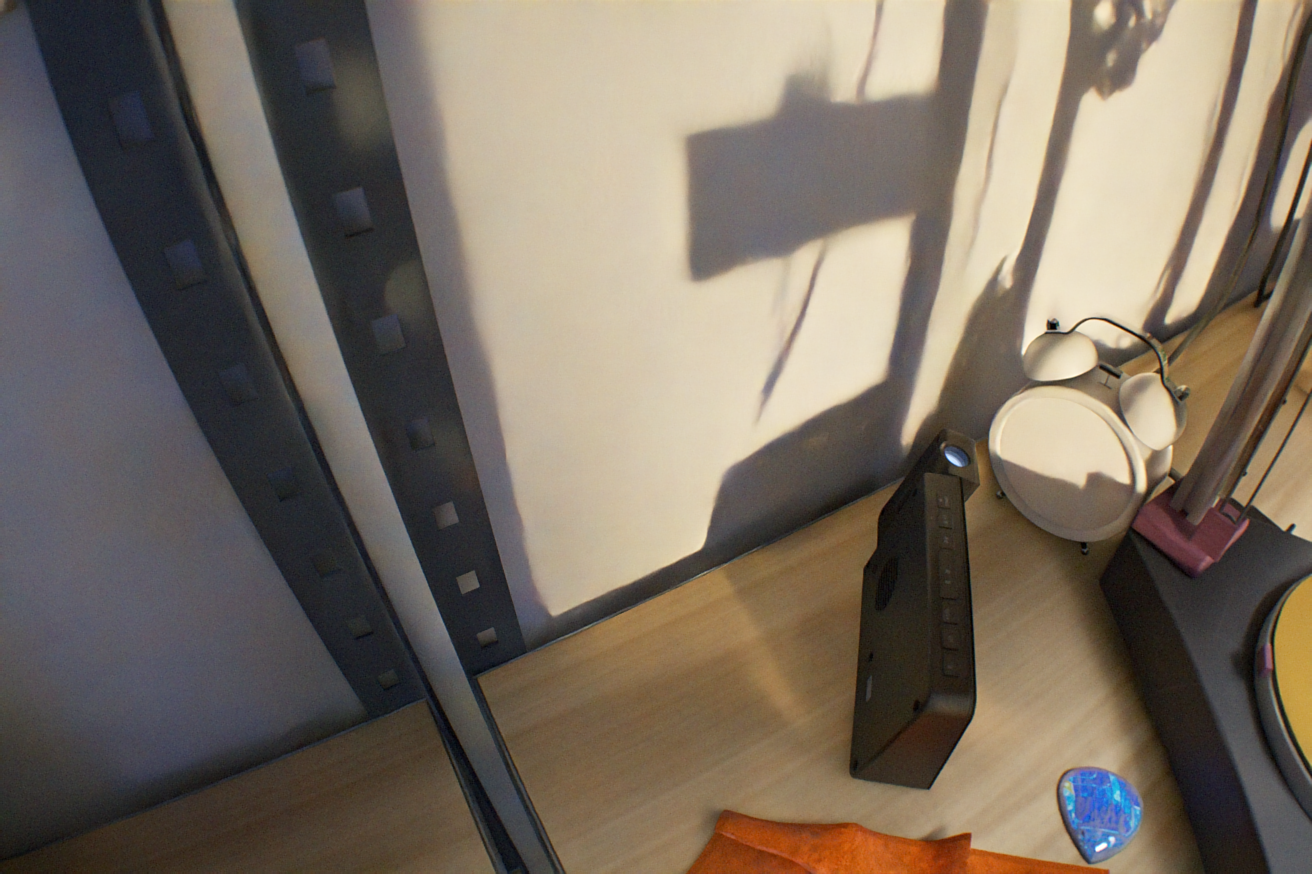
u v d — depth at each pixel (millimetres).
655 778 368
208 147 219
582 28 256
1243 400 327
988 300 482
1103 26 380
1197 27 424
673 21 270
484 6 235
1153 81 434
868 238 391
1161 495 391
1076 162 442
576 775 371
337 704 406
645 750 380
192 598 317
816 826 328
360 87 217
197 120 212
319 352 282
